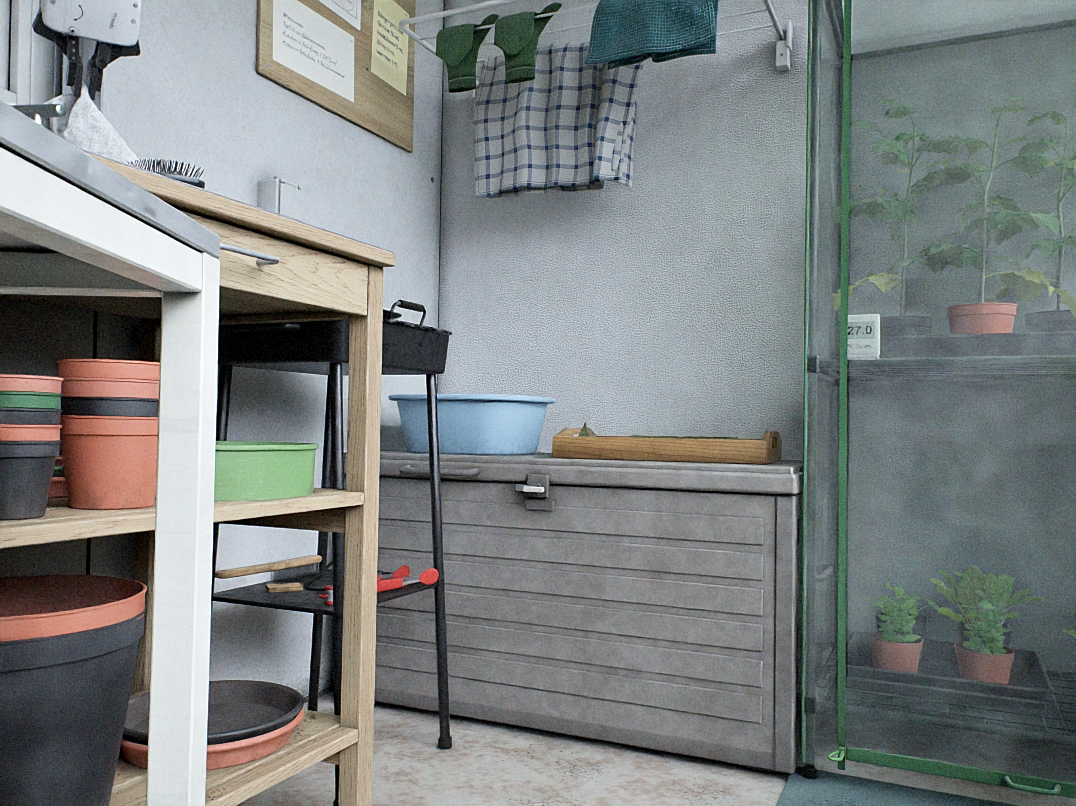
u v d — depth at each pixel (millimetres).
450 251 2422
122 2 1034
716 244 2117
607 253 2232
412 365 1598
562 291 2280
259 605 1466
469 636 1811
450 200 2427
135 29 1059
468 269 2397
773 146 2068
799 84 2048
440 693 1673
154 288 561
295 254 1160
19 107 840
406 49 2261
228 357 1501
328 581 1668
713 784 1525
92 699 951
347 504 1263
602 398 2226
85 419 973
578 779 1535
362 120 2094
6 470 867
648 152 2195
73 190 402
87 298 1230
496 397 1881
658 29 1819
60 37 1039
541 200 2313
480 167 2178
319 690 1978
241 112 1753
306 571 1719
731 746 1588
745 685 1579
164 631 554
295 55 1879
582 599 1714
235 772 1126
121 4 1035
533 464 1762
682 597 1630
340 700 1395
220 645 1709
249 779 1105
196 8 1650
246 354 1485
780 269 2053
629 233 2209
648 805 1435
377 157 2168
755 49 2093
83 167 407
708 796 1475
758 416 2064
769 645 1566
